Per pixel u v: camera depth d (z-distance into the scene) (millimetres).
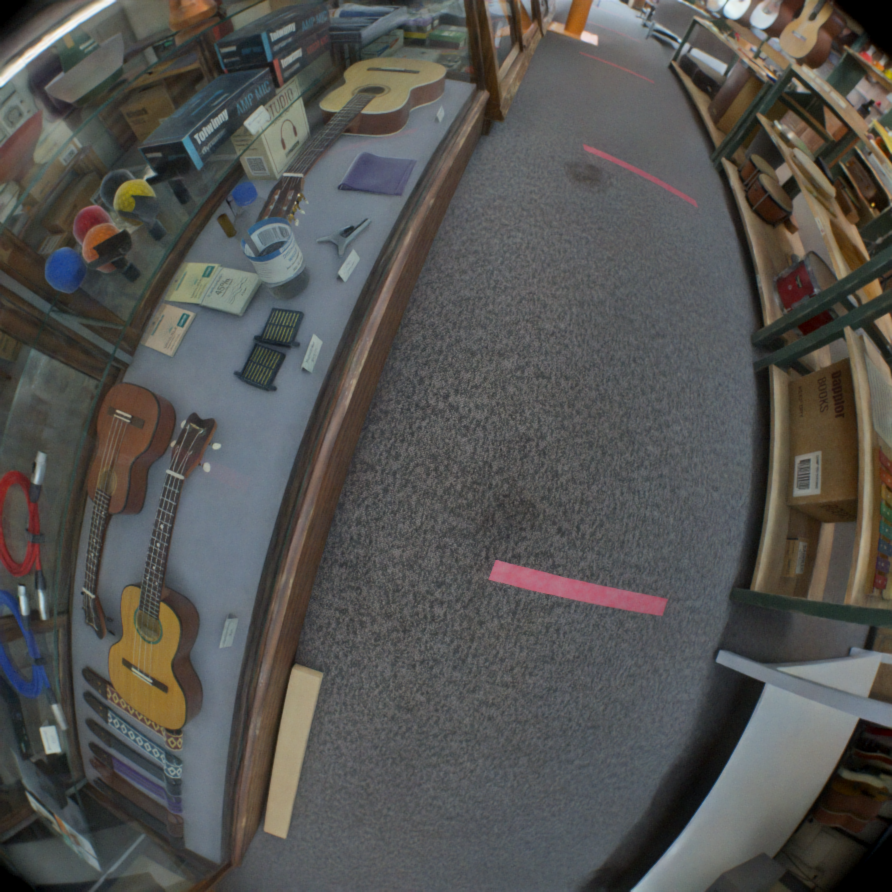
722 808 463
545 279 940
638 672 767
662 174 1089
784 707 525
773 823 409
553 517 831
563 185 1021
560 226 982
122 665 437
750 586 813
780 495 763
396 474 835
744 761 497
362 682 748
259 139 556
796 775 459
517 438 859
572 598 799
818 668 544
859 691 510
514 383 882
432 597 791
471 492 834
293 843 620
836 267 520
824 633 780
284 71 414
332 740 713
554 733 734
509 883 603
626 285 955
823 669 542
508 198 993
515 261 946
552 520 830
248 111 401
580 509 837
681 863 416
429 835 656
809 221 1206
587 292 941
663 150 1134
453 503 829
